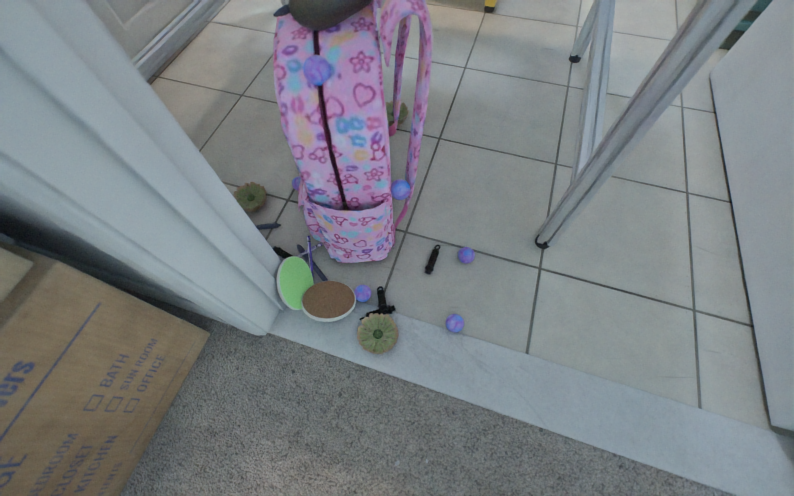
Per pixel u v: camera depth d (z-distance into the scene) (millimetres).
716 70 983
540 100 1000
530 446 608
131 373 547
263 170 914
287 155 935
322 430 630
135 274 590
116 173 321
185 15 882
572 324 703
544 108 985
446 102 1009
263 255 610
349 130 476
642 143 914
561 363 669
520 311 718
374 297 742
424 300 736
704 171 866
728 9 337
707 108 964
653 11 1179
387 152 506
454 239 801
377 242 685
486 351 680
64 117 270
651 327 695
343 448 616
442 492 582
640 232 794
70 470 489
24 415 410
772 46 803
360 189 575
